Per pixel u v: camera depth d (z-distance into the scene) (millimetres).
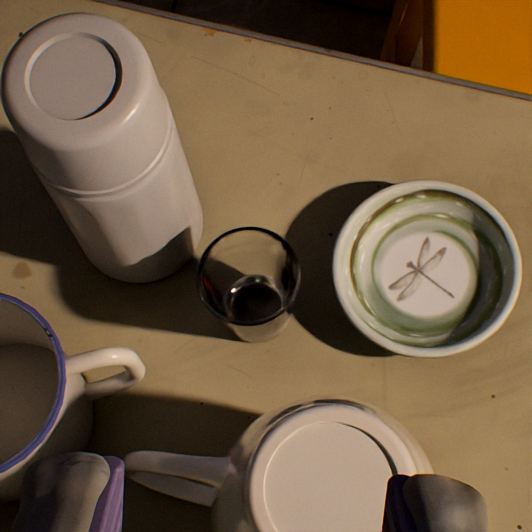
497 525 624
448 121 697
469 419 642
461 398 646
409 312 654
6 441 653
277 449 504
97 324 673
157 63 722
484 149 690
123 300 677
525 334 655
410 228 669
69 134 518
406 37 1445
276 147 700
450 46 1037
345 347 659
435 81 706
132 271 657
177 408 655
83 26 534
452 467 635
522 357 651
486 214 655
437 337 645
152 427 653
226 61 720
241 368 659
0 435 654
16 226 695
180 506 638
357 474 502
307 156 697
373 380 652
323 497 499
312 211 686
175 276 679
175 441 649
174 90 716
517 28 1038
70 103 525
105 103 523
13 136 714
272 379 656
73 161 529
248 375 658
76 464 172
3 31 736
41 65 531
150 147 550
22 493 170
